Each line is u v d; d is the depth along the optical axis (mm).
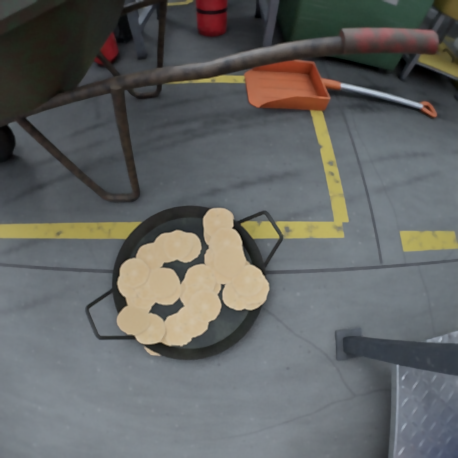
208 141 771
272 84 886
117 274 592
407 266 668
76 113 802
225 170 737
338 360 570
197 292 595
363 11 699
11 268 587
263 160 758
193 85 867
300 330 594
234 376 548
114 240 644
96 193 631
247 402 526
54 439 433
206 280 611
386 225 710
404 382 356
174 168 730
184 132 780
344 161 781
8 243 613
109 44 816
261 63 282
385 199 743
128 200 673
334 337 591
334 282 641
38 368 501
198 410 512
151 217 640
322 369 561
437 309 624
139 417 492
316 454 477
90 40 315
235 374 550
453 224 734
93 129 774
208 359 559
